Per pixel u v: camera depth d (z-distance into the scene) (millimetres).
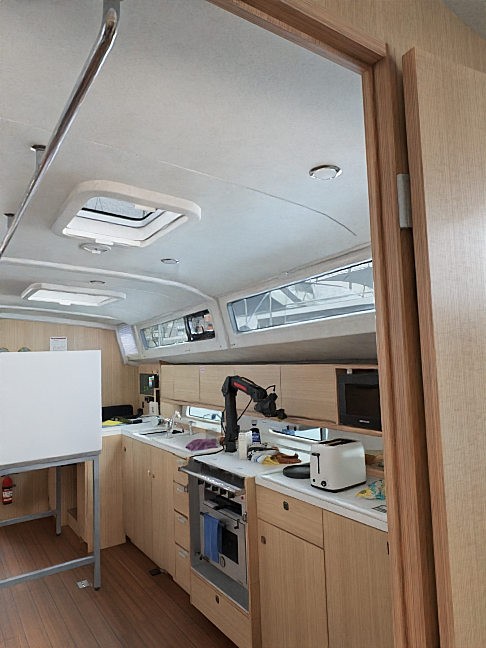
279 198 1467
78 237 1791
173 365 4030
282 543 1960
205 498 2531
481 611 540
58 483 3845
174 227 1677
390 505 573
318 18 526
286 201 1487
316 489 1899
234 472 2256
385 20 617
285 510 1946
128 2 706
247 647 2084
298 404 2625
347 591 1645
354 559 1620
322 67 857
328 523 1729
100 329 4866
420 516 555
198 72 872
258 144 1138
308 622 1818
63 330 4649
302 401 2597
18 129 1060
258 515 2109
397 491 571
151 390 4732
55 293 3352
